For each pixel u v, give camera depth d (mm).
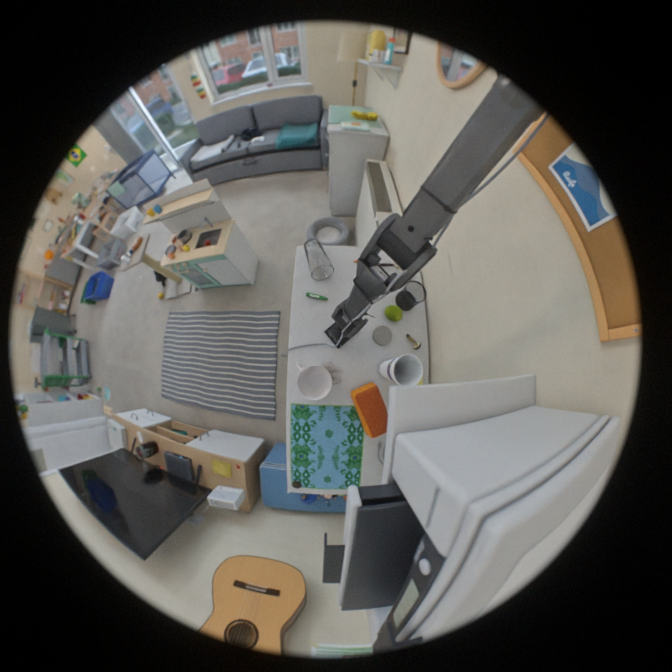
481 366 344
